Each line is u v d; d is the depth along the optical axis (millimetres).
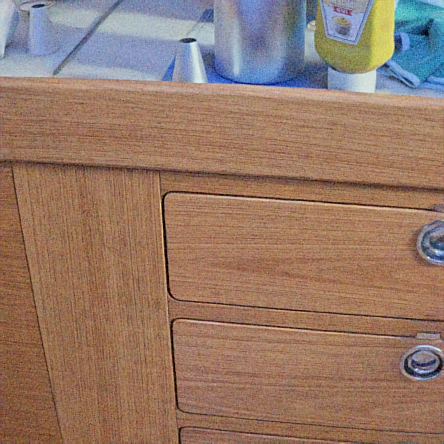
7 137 725
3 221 780
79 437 928
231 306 793
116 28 901
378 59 702
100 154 721
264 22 727
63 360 865
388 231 723
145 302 806
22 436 945
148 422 896
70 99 696
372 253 738
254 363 827
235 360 828
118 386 873
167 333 823
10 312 841
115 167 731
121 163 722
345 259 745
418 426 842
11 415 928
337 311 777
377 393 825
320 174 699
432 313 763
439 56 756
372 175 692
